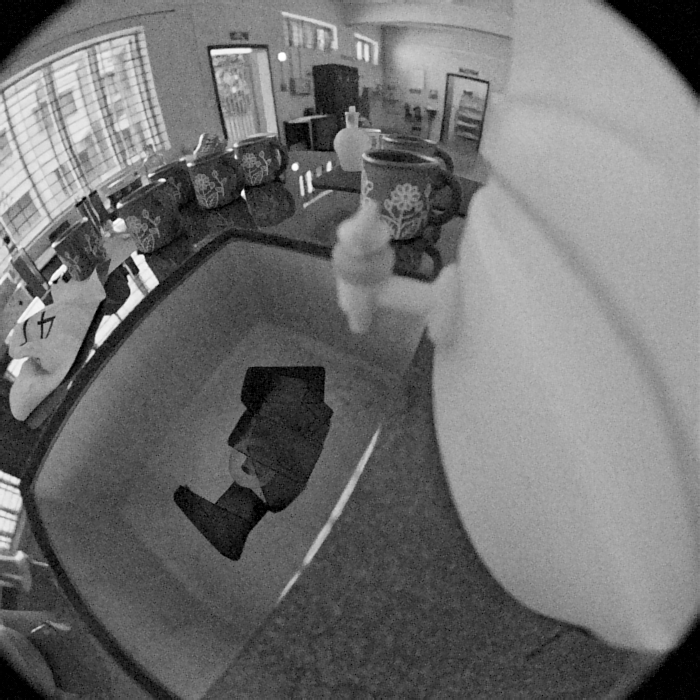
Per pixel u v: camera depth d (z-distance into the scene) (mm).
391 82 4070
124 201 253
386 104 4711
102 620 77
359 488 139
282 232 297
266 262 355
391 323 327
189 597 213
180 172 356
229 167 323
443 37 2338
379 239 110
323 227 298
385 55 3387
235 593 242
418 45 2806
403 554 115
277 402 407
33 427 153
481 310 81
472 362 100
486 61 2444
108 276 294
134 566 194
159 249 312
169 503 312
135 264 299
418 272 243
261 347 469
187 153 1871
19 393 146
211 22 848
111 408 250
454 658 69
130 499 300
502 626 76
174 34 720
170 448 360
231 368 444
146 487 320
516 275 64
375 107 4622
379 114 4956
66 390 181
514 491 69
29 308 306
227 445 369
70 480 193
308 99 2928
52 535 114
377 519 128
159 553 259
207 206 360
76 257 263
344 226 116
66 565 99
